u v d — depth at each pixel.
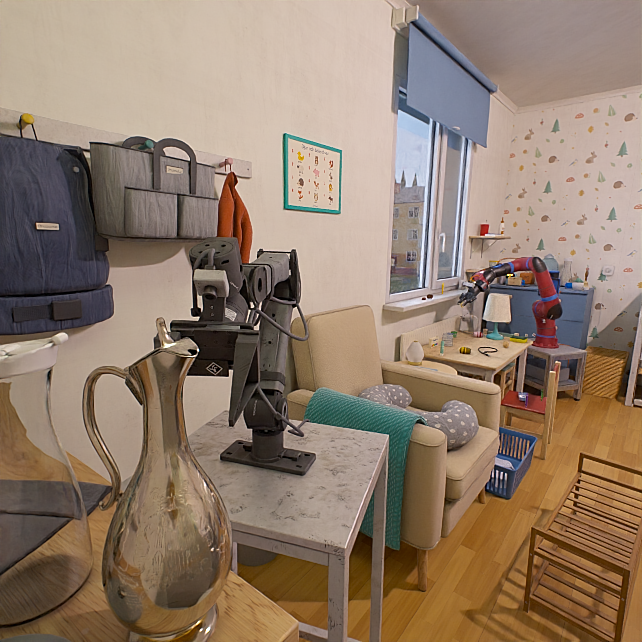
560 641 1.367
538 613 1.462
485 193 3.785
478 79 3.039
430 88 2.526
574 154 3.854
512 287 3.903
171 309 1.459
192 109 1.426
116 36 1.218
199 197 1.282
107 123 1.225
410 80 2.334
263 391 0.879
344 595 0.649
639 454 2.566
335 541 0.644
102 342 1.291
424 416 1.643
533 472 2.332
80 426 1.275
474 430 1.674
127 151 1.104
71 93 1.147
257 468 0.842
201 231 1.319
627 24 2.543
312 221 1.981
